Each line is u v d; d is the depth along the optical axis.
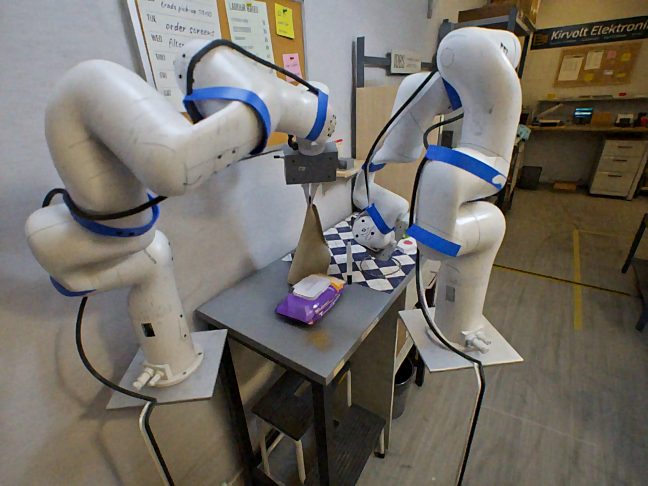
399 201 0.755
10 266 0.573
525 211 3.865
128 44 0.649
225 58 0.376
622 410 1.505
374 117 1.325
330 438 0.797
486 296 2.366
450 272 0.646
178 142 0.320
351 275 0.952
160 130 0.319
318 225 0.939
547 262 2.760
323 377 0.659
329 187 1.311
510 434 1.431
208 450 1.101
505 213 3.572
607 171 4.017
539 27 4.304
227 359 0.974
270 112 0.389
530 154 4.897
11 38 0.514
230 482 1.230
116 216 0.390
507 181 2.921
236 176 0.948
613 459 1.315
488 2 2.825
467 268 0.624
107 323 0.733
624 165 3.905
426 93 0.596
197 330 0.951
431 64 1.957
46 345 0.644
